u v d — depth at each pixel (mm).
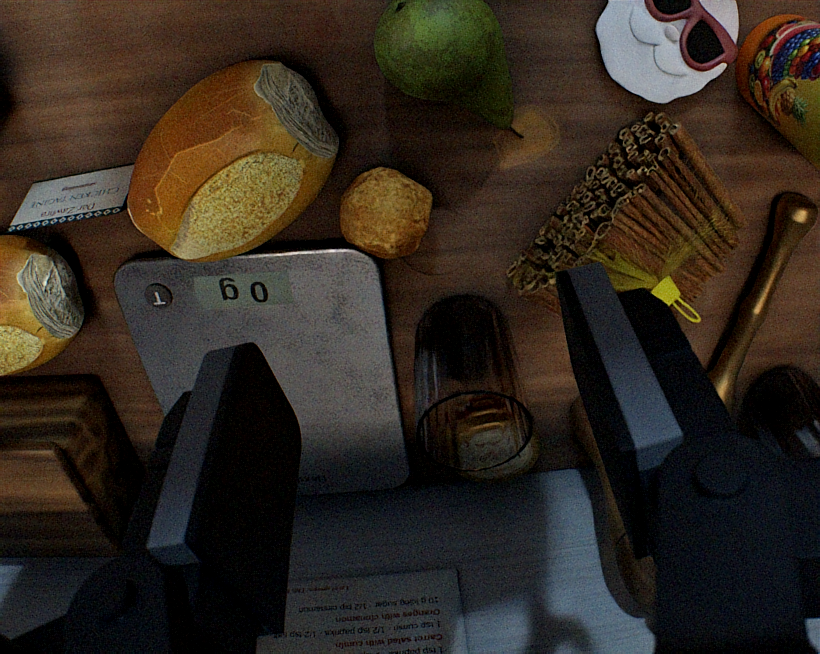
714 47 361
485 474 473
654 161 341
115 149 319
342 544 459
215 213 288
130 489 410
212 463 68
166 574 55
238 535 68
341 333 397
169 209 284
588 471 544
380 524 480
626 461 65
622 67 357
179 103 280
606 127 386
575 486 529
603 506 513
